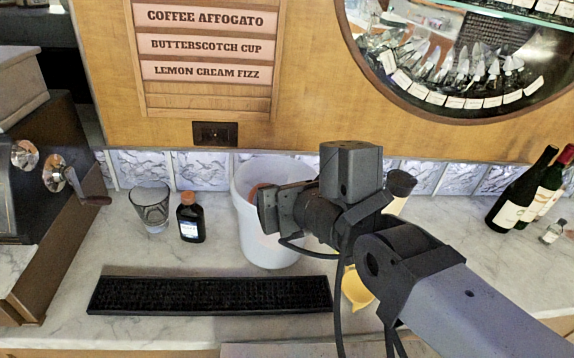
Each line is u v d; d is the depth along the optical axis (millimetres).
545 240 809
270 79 639
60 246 568
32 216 483
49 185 521
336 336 236
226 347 483
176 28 549
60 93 567
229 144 743
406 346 513
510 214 791
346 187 294
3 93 423
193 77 618
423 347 513
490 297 192
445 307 187
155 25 544
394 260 229
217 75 621
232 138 733
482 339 163
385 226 319
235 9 542
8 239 471
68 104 584
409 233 261
